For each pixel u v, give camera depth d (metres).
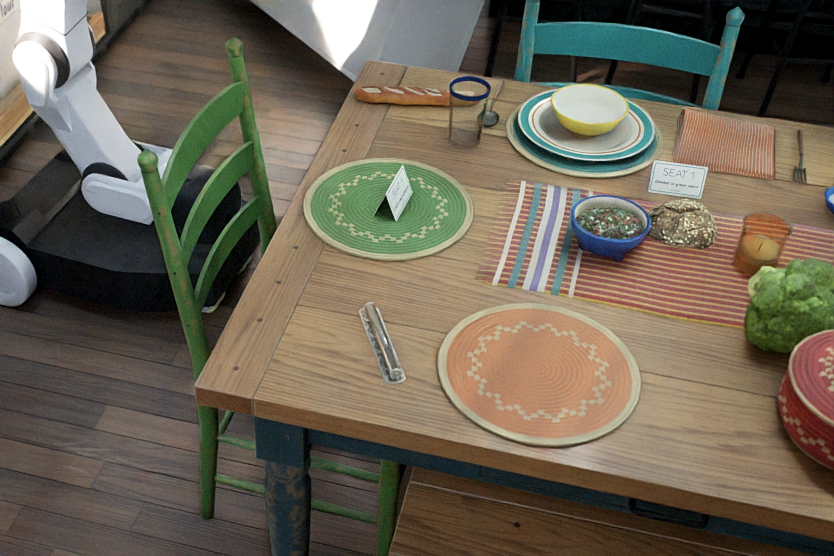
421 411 1.496
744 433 1.473
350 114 2.061
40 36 2.432
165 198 1.717
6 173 3.219
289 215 1.824
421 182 1.889
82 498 2.329
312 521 2.291
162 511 2.306
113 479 2.368
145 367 2.625
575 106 2.028
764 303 1.521
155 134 3.383
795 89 3.626
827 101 3.572
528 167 1.936
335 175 1.903
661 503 1.430
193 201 2.591
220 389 1.523
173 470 2.389
